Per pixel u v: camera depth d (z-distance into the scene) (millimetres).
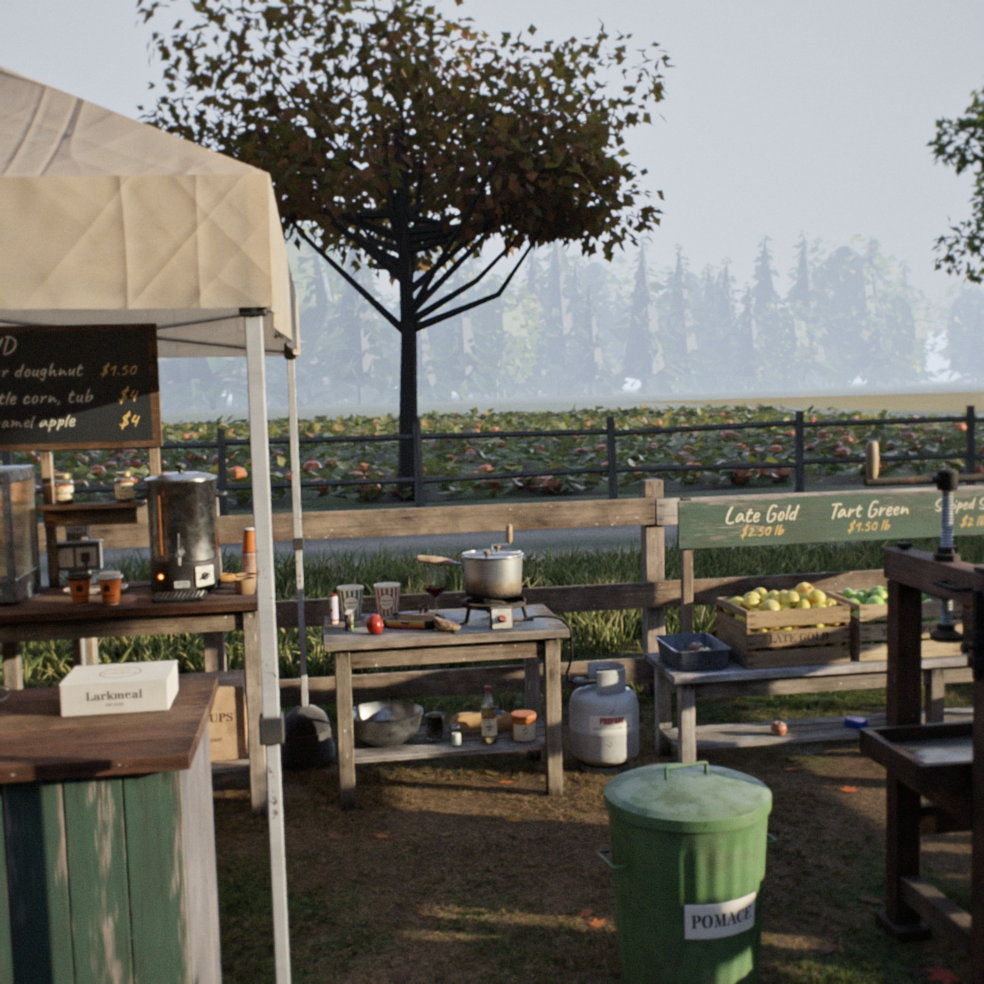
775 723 5091
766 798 3050
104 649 7415
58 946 2528
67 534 5090
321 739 5215
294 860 4193
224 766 4660
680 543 5278
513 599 4907
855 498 5382
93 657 5151
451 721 5081
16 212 2144
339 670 4614
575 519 6105
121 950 2549
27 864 2504
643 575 6269
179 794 2539
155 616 4507
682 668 4930
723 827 2922
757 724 5270
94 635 4479
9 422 4920
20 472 4701
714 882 2948
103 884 2531
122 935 2547
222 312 5122
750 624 4925
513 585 4855
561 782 4786
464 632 4693
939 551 3198
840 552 10025
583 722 4977
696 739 5072
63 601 4643
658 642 5192
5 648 4962
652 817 2948
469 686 6097
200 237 2200
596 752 4960
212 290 2213
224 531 5847
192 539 4703
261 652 2304
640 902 3019
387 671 6920
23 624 4438
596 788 4821
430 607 6032
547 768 4784
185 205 2189
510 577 4840
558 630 4702
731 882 2962
